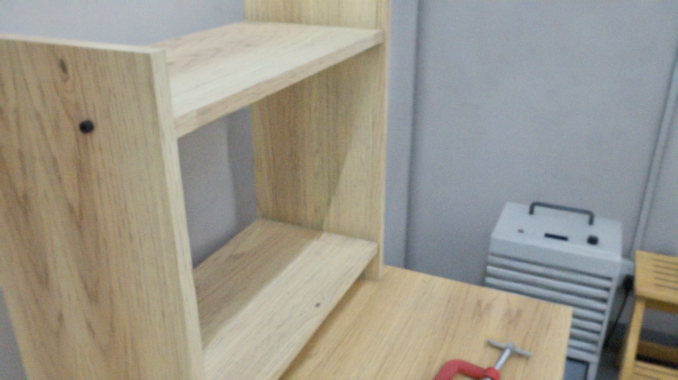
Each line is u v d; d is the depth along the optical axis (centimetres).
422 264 211.4
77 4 64.8
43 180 47.2
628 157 168.6
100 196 45.1
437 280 93.3
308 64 59.2
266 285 79.6
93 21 67.2
